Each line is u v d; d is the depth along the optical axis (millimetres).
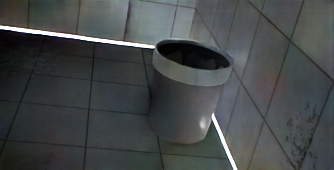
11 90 1310
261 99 1030
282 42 954
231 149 1192
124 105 1354
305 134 811
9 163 1002
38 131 1140
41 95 1316
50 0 1732
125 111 1321
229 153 1204
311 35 832
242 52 1195
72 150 1092
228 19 1352
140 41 1854
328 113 744
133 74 1578
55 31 1792
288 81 904
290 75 898
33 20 1761
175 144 1204
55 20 1771
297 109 852
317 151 764
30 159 1029
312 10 839
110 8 1774
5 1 1714
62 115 1234
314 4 834
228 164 1162
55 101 1298
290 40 917
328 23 777
